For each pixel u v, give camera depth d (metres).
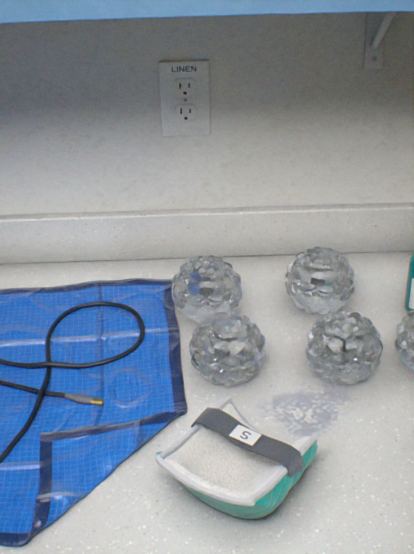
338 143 1.421
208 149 1.422
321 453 1.164
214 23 1.311
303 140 1.417
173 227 1.474
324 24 1.316
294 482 1.072
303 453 1.082
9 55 1.330
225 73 1.354
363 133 1.412
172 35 1.320
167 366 1.296
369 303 1.404
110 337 1.351
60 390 1.262
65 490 1.109
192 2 0.984
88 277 1.472
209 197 1.468
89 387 1.268
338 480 1.128
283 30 1.319
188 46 1.330
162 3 0.984
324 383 1.266
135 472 1.146
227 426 1.097
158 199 1.468
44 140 1.407
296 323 1.370
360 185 1.462
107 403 1.242
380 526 1.071
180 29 1.315
